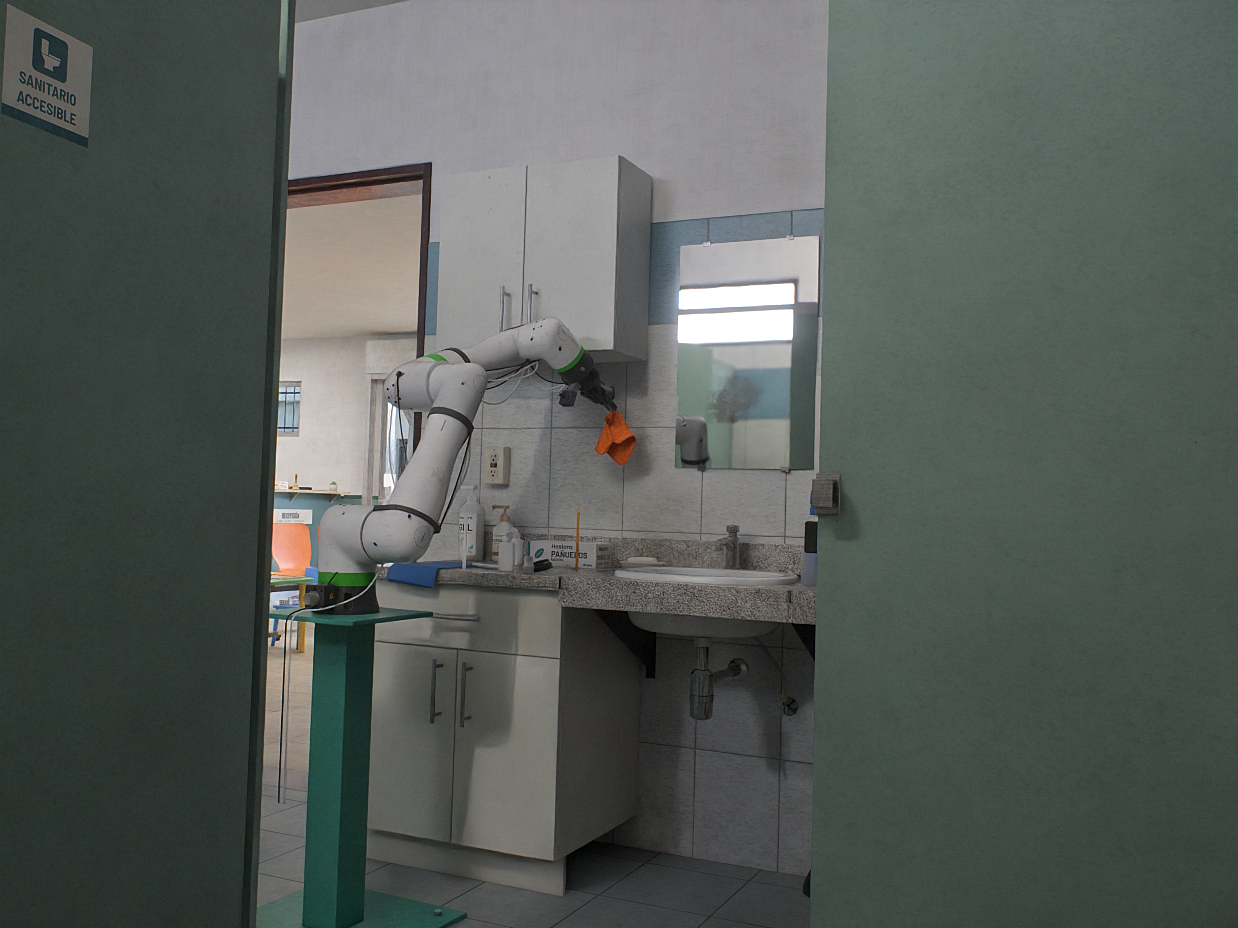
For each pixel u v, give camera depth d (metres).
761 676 3.170
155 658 1.548
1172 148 1.244
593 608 2.804
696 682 2.908
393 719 3.066
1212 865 1.189
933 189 1.352
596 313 3.187
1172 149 1.243
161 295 1.551
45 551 1.369
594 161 3.216
